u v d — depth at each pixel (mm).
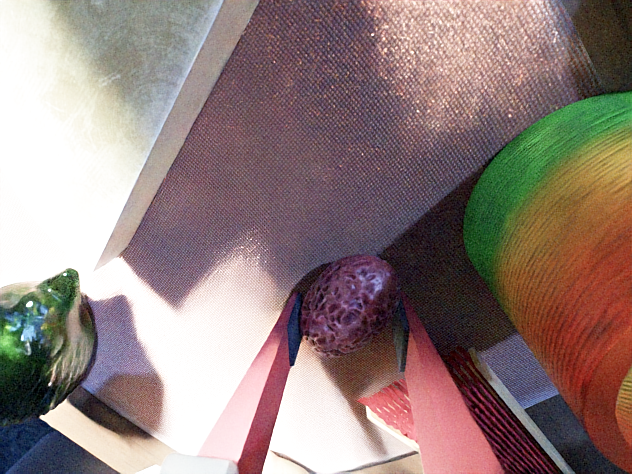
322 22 109
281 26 112
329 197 139
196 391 223
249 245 158
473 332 158
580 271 70
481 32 102
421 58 109
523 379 166
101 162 119
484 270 117
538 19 98
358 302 130
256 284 169
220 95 127
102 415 263
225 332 190
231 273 169
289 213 146
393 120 120
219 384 215
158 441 267
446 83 111
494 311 150
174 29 94
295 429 223
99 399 251
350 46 111
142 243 170
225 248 162
